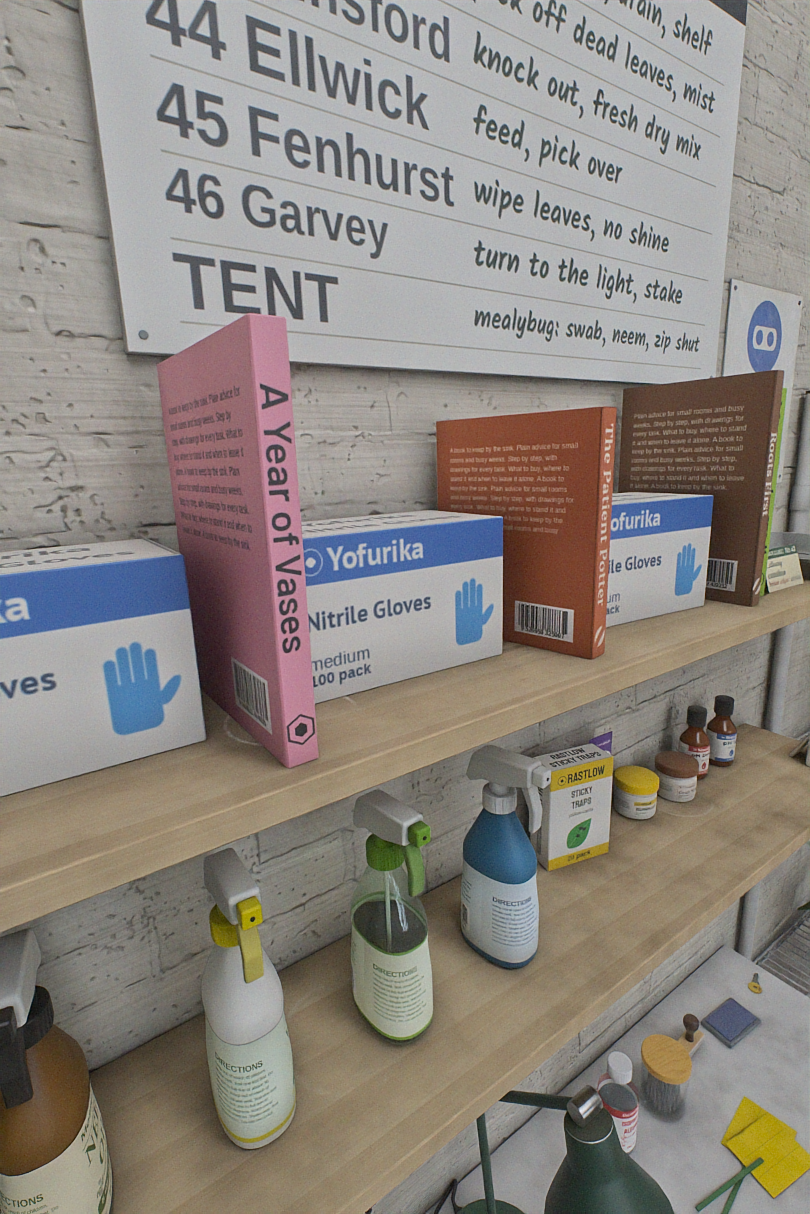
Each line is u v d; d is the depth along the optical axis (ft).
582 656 1.731
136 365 1.485
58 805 1.072
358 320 1.756
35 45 1.269
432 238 1.847
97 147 1.357
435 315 1.903
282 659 1.118
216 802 1.063
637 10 2.155
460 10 1.764
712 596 2.316
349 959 2.094
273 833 1.953
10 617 1.060
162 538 1.593
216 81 1.437
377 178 1.711
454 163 1.844
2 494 1.377
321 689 1.474
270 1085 1.493
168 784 1.129
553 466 1.679
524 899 1.970
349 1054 1.760
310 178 1.604
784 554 2.491
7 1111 1.201
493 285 2.011
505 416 1.755
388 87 1.682
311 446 1.787
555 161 2.066
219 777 1.148
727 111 2.543
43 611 1.086
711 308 2.729
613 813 2.876
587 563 1.663
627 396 2.459
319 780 1.144
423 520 1.665
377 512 1.959
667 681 3.168
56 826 1.010
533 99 1.968
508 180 1.969
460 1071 1.699
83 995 1.693
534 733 2.619
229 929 1.450
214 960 1.509
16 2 1.240
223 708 1.456
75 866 0.917
